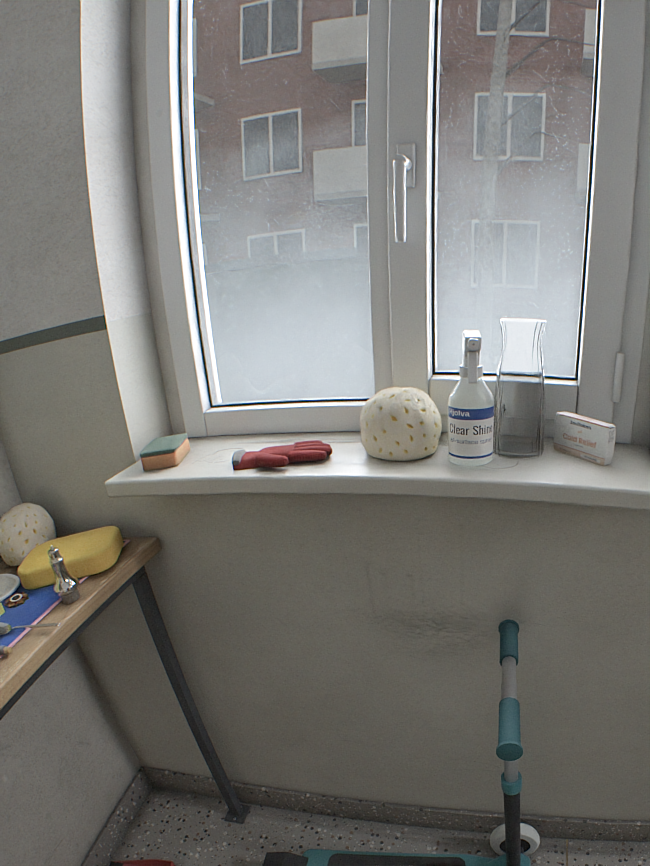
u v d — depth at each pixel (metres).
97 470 0.853
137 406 0.819
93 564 0.792
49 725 1.022
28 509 0.821
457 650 1.043
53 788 1.027
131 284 0.725
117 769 1.269
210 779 1.361
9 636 0.660
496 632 1.012
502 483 0.740
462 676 1.081
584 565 0.917
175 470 0.788
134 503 0.893
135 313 0.755
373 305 0.794
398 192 0.631
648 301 0.767
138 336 0.779
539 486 0.738
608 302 0.753
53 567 0.703
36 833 0.962
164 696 1.193
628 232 0.687
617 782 1.240
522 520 0.877
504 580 0.946
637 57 0.524
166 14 0.472
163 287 0.767
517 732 0.749
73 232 0.598
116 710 1.246
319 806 1.369
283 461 0.757
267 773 1.326
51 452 0.831
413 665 1.073
